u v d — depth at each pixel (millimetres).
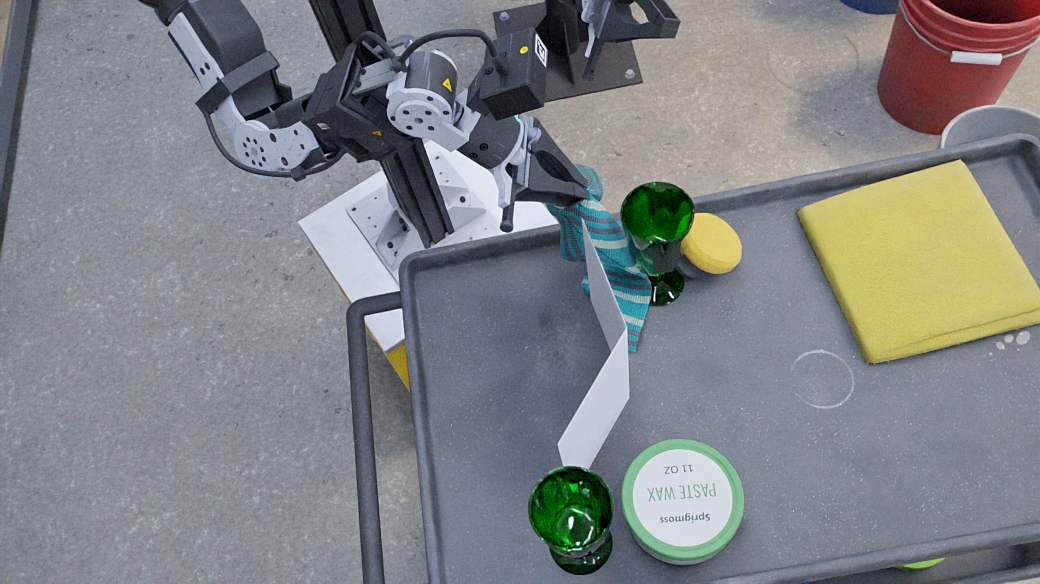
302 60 2397
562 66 2263
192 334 2041
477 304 1038
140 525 1842
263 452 1884
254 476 1861
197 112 2357
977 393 917
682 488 858
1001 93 1978
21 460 1946
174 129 2340
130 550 1820
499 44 751
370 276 1496
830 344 961
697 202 1028
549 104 2221
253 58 893
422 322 1036
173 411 1955
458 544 911
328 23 1032
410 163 1303
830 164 2038
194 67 886
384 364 1944
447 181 1560
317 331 2003
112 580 1796
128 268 2150
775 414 933
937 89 1908
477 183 1557
